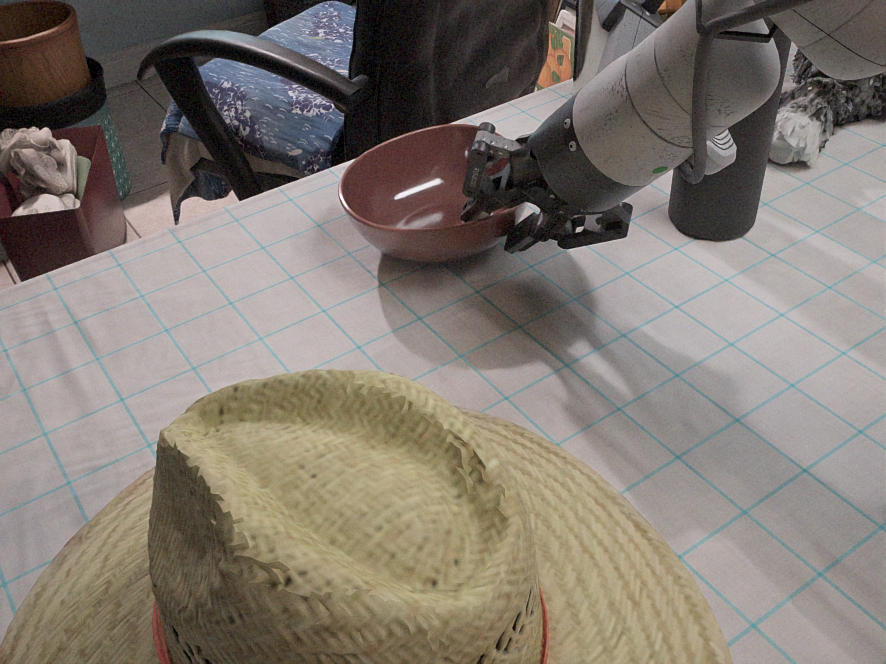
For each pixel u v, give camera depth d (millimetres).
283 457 392
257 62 1318
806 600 503
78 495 586
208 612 361
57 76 2185
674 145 531
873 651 478
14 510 579
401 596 345
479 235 704
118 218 2253
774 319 684
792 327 676
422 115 1347
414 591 355
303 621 340
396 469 387
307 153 1475
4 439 628
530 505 524
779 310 692
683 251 755
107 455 611
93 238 1986
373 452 394
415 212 800
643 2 647
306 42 1682
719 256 748
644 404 623
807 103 836
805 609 498
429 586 362
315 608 338
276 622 343
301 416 415
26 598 525
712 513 551
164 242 804
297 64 1292
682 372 645
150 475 589
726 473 574
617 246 765
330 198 846
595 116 547
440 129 813
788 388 628
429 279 743
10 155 1979
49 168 2004
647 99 513
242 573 346
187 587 381
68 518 572
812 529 538
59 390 663
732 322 684
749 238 765
